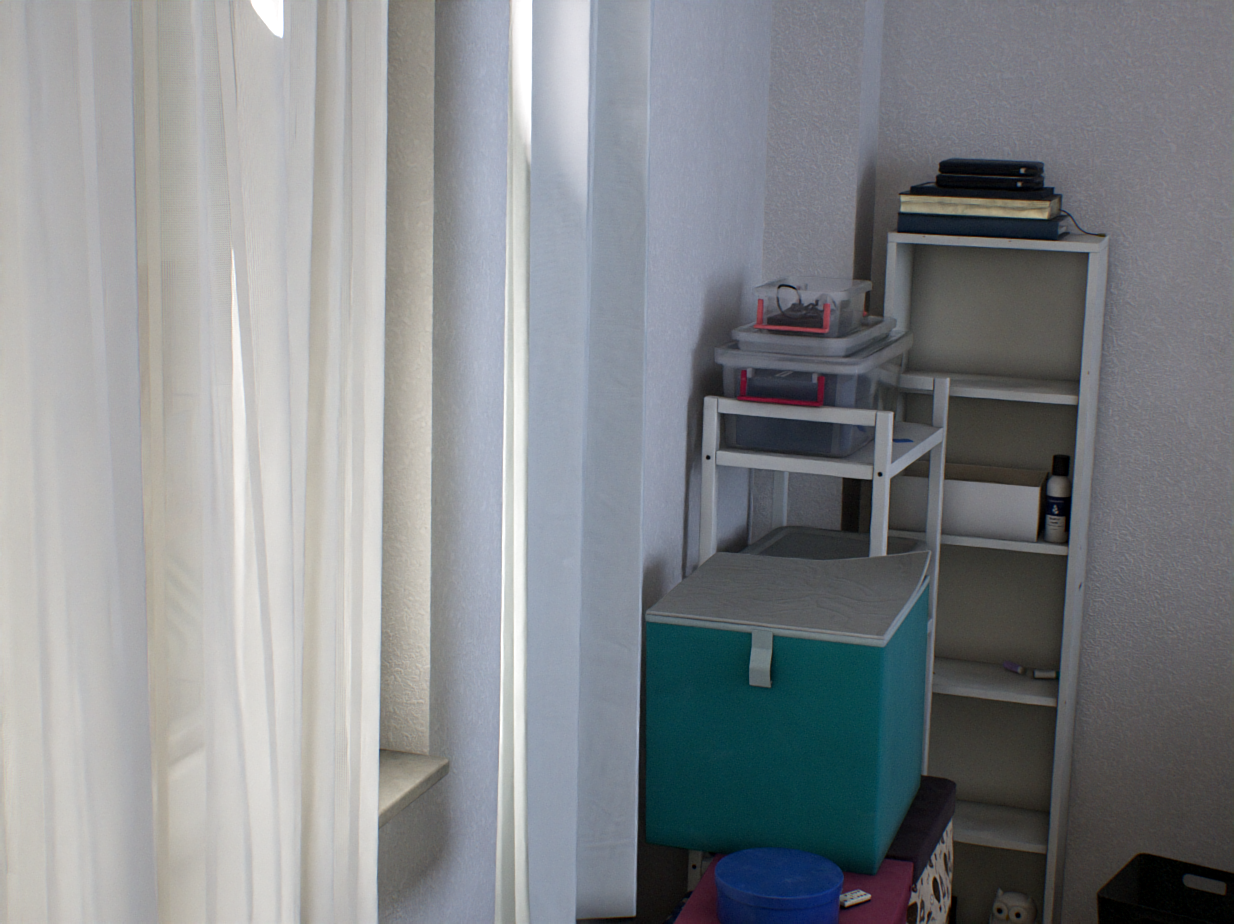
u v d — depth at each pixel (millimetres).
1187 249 3598
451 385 2346
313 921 1813
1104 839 3832
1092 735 3804
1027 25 3617
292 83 1629
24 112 1242
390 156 2259
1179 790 3771
